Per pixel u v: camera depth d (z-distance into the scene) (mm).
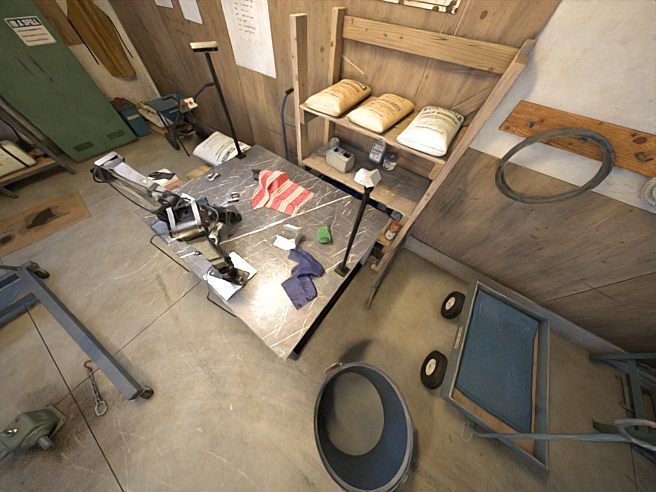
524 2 784
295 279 958
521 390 1195
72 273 1807
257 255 1029
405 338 1615
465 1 866
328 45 1303
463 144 833
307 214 1204
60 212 2191
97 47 2569
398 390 1174
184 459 1186
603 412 1397
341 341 1583
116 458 1177
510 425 1106
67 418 1259
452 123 997
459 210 1503
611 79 785
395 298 1801
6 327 1540
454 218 1571
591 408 1407
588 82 821
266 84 1820
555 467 1232
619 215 1012
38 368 1404
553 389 1461
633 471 1237
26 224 2082
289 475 1167
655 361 1368
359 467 1114
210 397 1353
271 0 1331
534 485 1186
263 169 1431
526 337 1372
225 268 885
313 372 1458
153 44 2471
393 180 1447
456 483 1177
